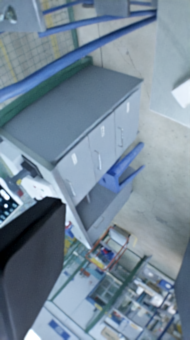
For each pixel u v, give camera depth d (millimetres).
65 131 1061
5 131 1122
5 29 660
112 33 479
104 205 2000
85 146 1090
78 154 1073
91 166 1265
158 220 2729
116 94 1216
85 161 1172
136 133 1709
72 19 1131
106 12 610
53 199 62
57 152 979
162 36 266
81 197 1373
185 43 250
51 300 4159
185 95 291
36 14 509
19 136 1085
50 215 53
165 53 285
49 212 55
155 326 3257
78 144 1026
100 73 1402
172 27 244
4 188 1200
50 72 390
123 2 542
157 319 3662
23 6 510
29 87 371
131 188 2574
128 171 2206
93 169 1326
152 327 3428
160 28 257
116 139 1369
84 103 1192
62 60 401
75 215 1377
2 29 671
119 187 1851
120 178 2165
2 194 1208
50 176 962
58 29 595
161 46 280
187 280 53
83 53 432
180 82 306
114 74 1374
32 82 369
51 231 54
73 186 1203
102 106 1155
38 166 989
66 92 1291
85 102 1197
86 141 1073
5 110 1131
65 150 991
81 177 1230
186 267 57
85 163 1184
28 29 584
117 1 551
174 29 244
